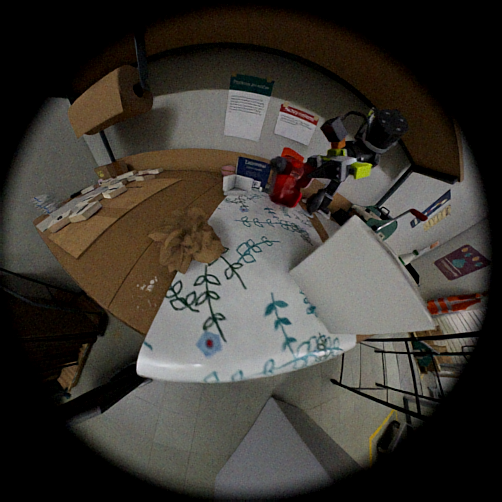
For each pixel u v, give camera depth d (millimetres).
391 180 235
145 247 120
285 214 274
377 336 664
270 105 210
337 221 423
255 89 160
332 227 333
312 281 107
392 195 288
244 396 368
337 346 77
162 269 108
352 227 56
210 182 349
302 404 307
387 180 251
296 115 222
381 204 341
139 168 433
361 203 443
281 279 134
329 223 346
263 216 234
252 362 66
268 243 176
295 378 470
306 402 315
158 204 197
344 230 63
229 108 235
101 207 146
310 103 163
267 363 67
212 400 318
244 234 178
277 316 101
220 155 417
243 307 103
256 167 308
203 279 114
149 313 74
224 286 114
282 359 70
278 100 186
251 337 82
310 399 328
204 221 108
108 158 315
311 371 502
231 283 118
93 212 119
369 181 318
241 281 122
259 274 134
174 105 195
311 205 291
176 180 319
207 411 255
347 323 68
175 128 292
